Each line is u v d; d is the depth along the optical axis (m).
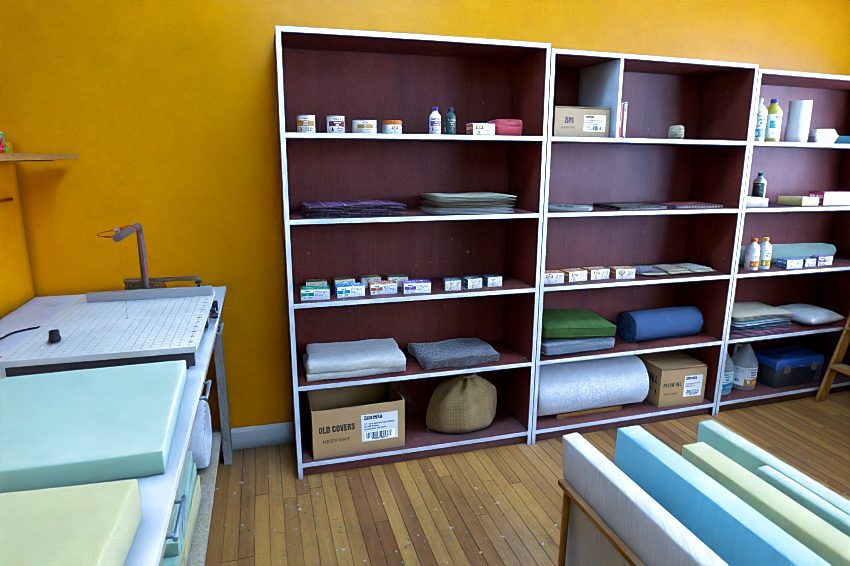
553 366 2.984
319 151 2.605
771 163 3.362
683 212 2.826
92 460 1.017
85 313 1.872
